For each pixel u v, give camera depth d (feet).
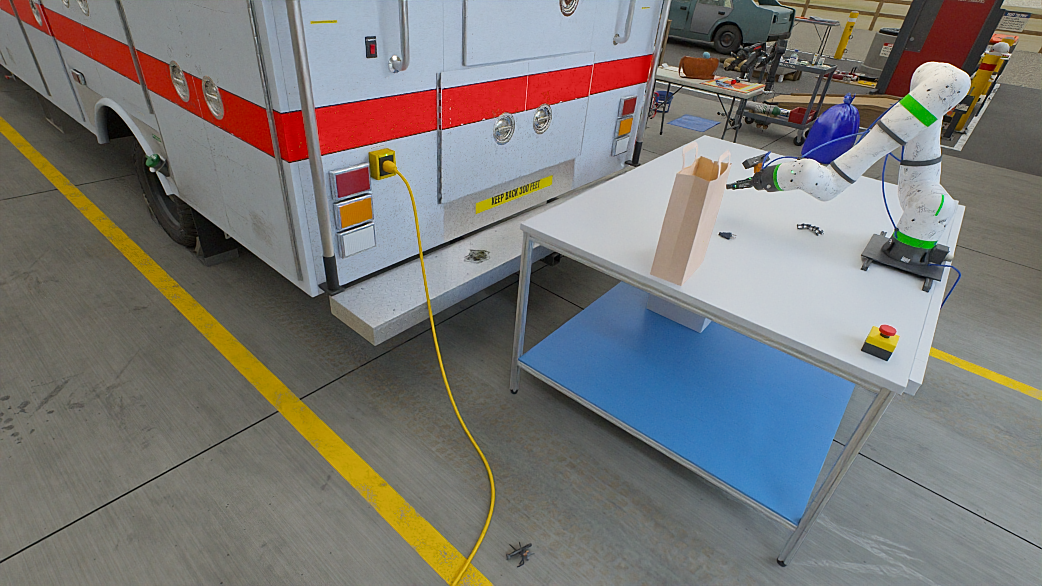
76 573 5.588
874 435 8.109
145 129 8.872
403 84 6.665
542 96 8.736
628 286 9.740
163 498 6.361
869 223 7.505
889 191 8.670
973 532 6.824
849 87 32.101
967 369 9.663
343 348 8.848
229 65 5.923
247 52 5.546
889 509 7.012
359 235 6.995
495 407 7.990
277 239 6.871
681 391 7.494
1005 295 12.067
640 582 5.942
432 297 7.285
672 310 8.859
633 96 10.871
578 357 7.944
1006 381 9.459
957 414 8.646
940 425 8.403
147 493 6.400
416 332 9.348
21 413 7.255
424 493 6.673
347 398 7.917
